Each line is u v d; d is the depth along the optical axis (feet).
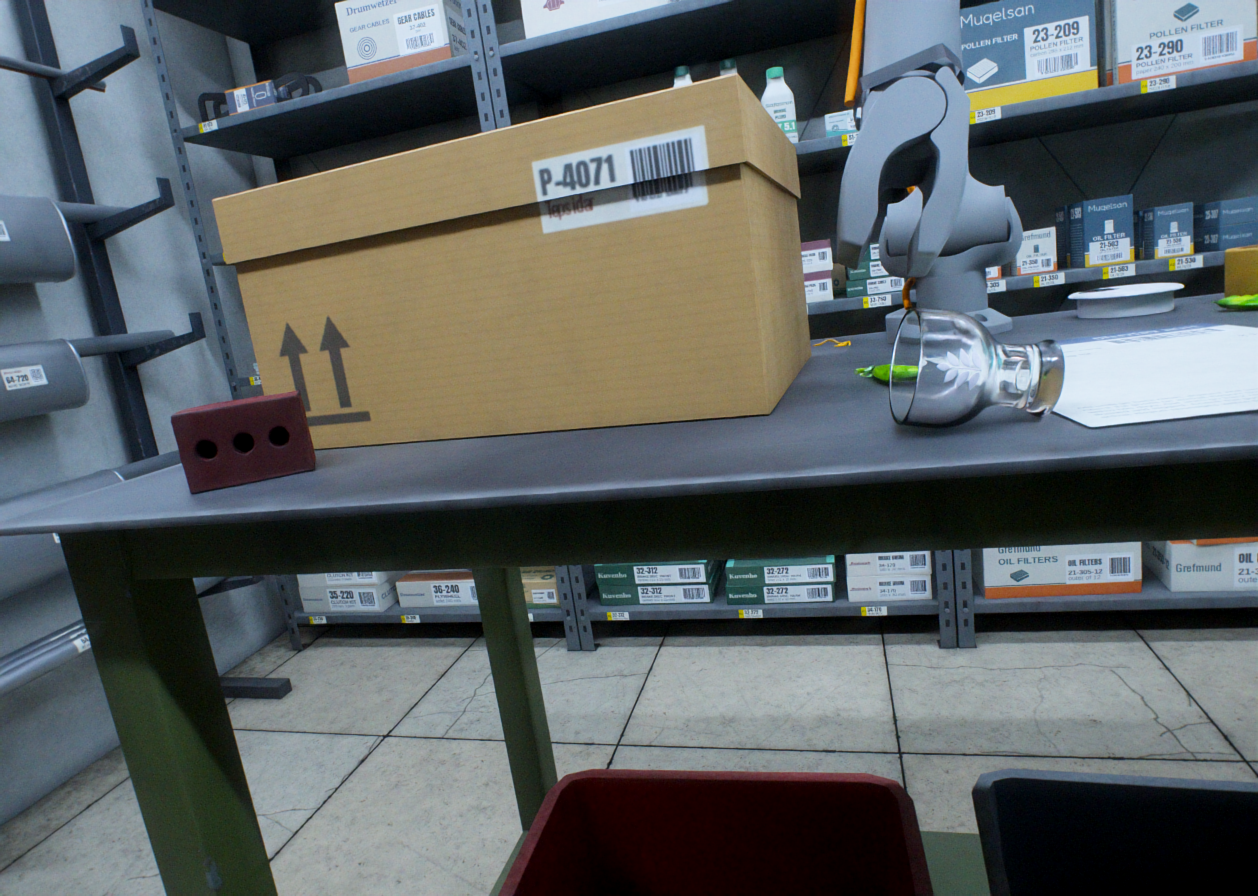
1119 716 4.883
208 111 7.937
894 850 2.642
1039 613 6.382
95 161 6.626
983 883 2.842
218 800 1.704
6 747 5.512
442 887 4.257
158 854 1.695
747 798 2.823
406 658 7.286
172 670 1.621
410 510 1.200
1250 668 5.176
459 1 6.463
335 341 1.783
